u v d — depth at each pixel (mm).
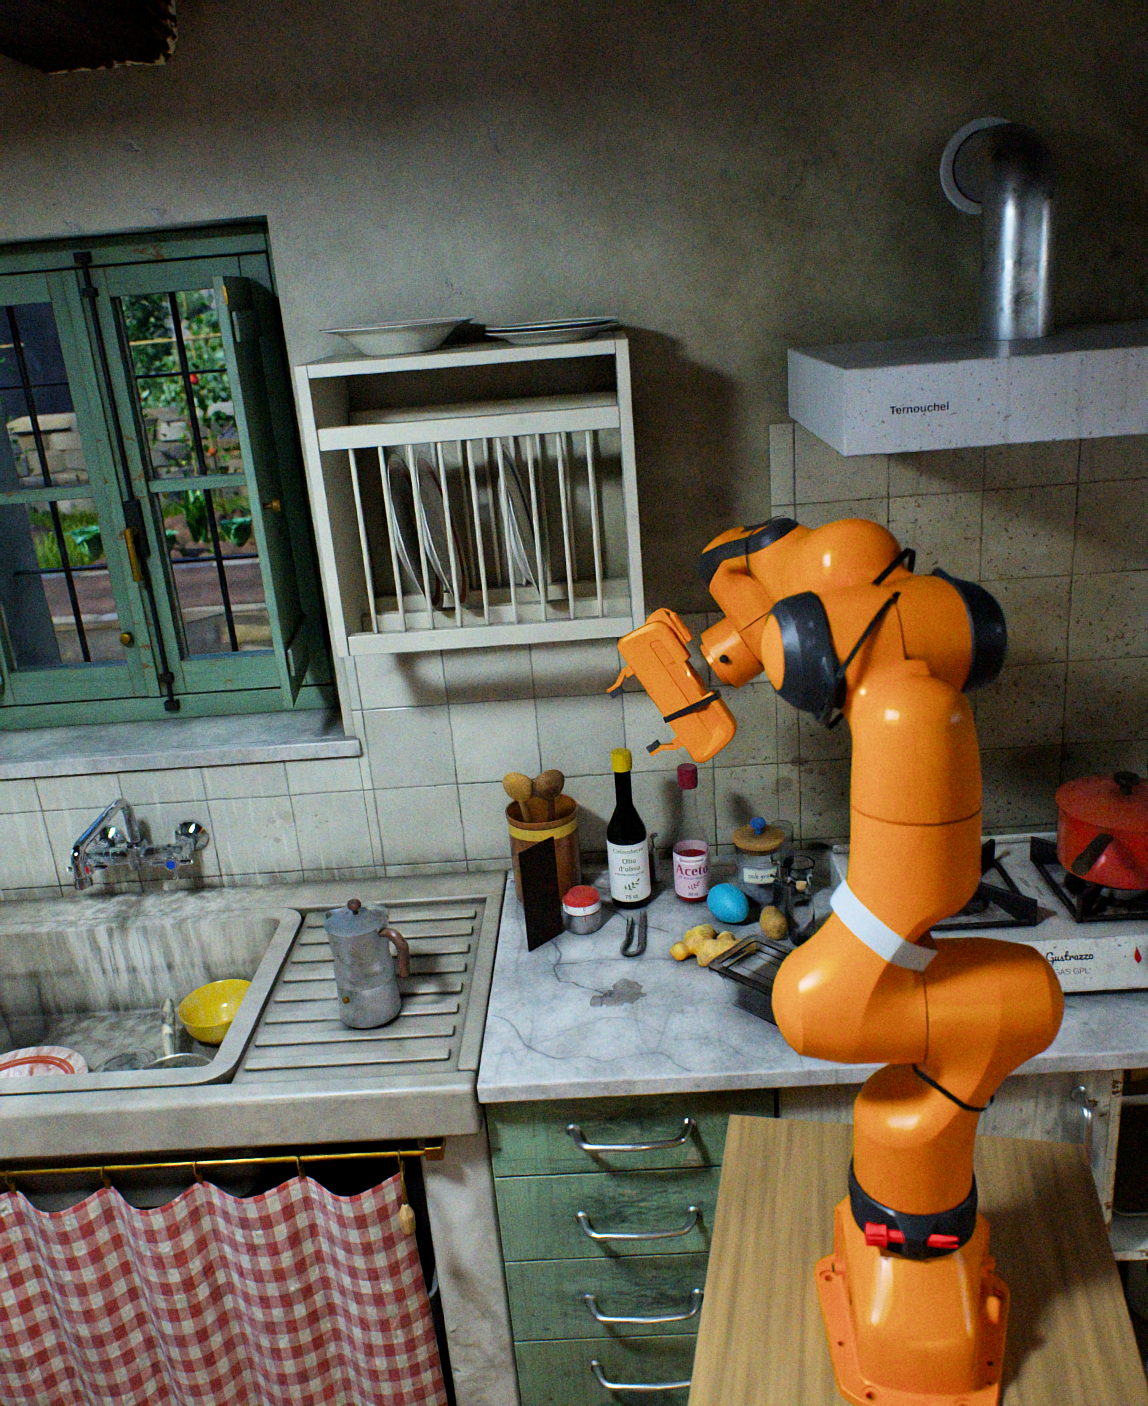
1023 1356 1099
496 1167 1639
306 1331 1713
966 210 1759
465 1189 1665
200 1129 1585
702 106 1725
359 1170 2322
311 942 1949
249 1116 1577
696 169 1752
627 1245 1679
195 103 1738
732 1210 1297
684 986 1731
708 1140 1617
